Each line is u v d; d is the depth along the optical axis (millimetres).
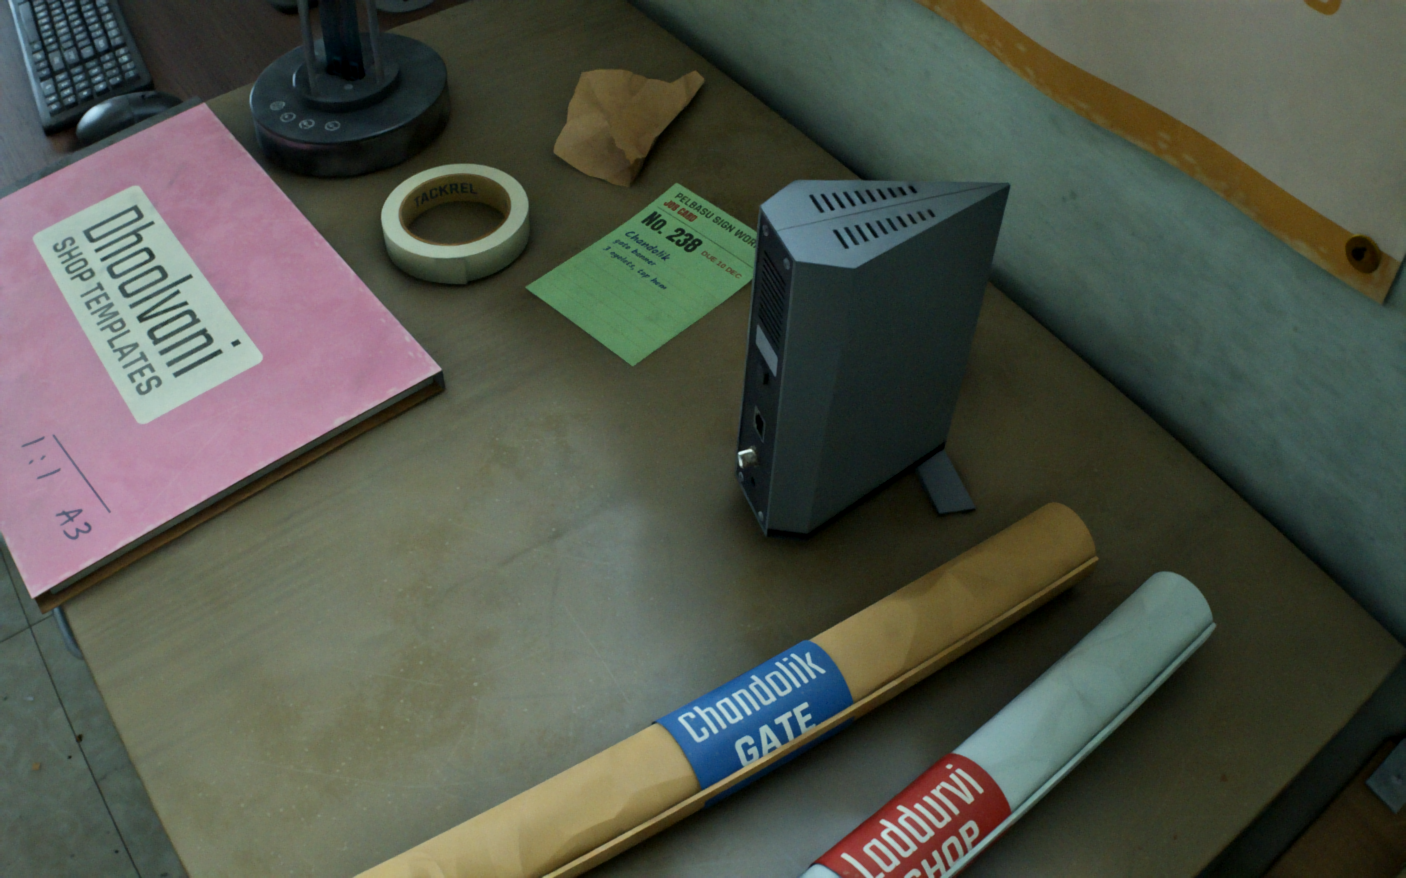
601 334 853
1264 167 670
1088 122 781
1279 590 730
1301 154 642
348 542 738
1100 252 824
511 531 747
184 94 1226
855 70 952
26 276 858
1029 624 714
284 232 890
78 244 881
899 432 725
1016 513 766
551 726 665
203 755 643
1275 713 674
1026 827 631
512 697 676
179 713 658
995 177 878
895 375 677
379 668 684
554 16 1117
